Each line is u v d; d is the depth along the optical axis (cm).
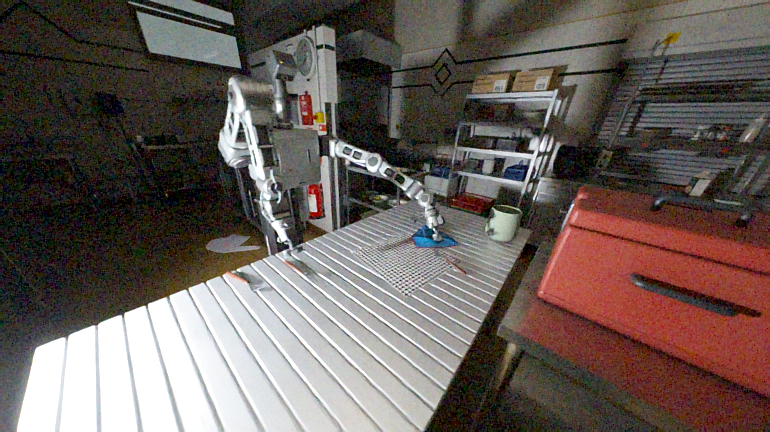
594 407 100.7
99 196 338.6
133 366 51.3
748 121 179.8
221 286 74.7
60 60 280.8
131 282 190.5
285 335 58.9
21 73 265.1
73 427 40.2
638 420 96.8
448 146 355.3
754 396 41.9
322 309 67.4
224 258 227.8
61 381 47.4
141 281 192.1
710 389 42.7
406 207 151.8
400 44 359.5
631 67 210.5
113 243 245.1
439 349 57.0
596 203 55.8
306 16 435.4
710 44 171.1
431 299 73.1
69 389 45.6
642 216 48.4
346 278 81.1
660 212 51.7
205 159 363.2
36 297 150.3
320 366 53.0
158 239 256.6
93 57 297.5
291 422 42.1
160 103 355.0
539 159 274.9
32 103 276.0
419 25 331.4
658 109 207.3
